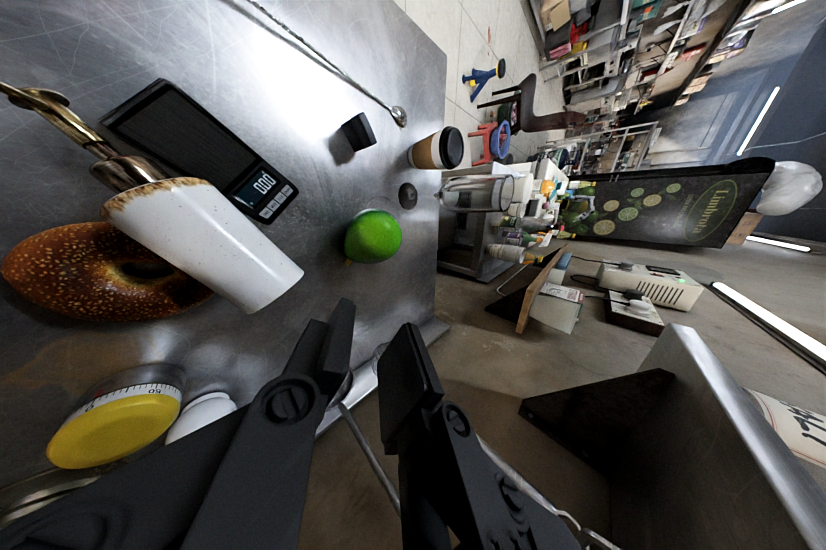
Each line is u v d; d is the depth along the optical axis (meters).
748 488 0.115
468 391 0.388
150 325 0.187
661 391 0.217
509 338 0.544
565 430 0.311
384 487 0.173
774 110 3.064
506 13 1.742
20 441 0.154
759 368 0.454
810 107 2.853
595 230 1.902
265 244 0.183
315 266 0.291
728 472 0.128
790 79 2.966
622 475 0.237
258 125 0.205
